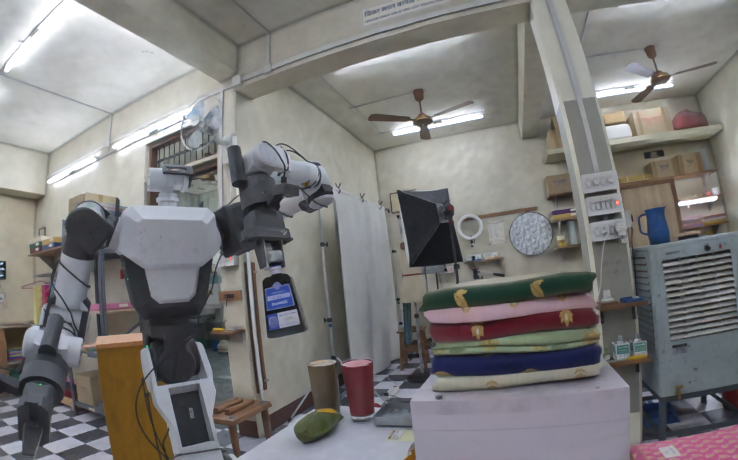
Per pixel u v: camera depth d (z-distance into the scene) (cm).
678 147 413.6
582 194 178.5
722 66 327.7
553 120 444.0
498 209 496.3
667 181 218.4
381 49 241.1
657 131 392.6
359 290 368.3
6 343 328.3
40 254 332.2
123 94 305.8
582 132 180.4
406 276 364.8
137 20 187.8
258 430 235.7
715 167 392.5
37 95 267.7
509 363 43.1
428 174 535.9
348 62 253.4
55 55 225.5
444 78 364.4
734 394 151.9
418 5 220.7
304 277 330.6
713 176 393.0
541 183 478.5
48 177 382.1
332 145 428.3
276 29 260.1
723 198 385.0
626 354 154.3
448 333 45.8
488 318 43.9
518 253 481.4
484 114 463.8
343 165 450.5
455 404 41.6
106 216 91.2
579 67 183.0
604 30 280.8
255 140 288.7
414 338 472.8
